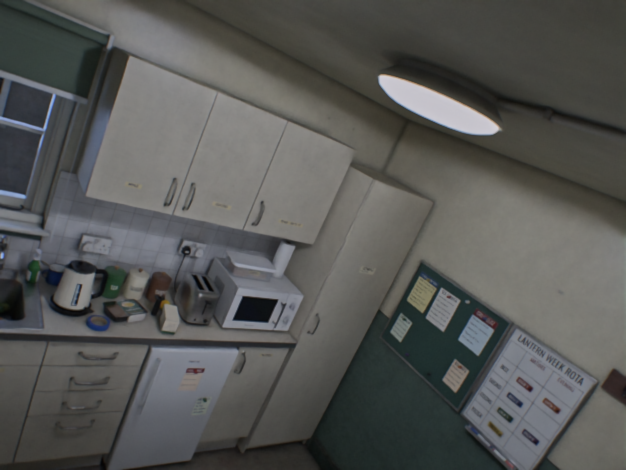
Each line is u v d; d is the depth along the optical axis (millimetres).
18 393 1953
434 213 2821
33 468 2246
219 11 1907
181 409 2467
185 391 2423
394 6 783
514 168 2470
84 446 2271
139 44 2056
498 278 2434
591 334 2047
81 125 2080
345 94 2760
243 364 2543
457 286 2595
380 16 886
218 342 2397
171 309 2311
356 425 3001
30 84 1853
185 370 2357
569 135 1178
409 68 1134
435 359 2626
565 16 523
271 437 3036
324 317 2767
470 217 2625
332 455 3115
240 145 2213
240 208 2373
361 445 2940
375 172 3067
